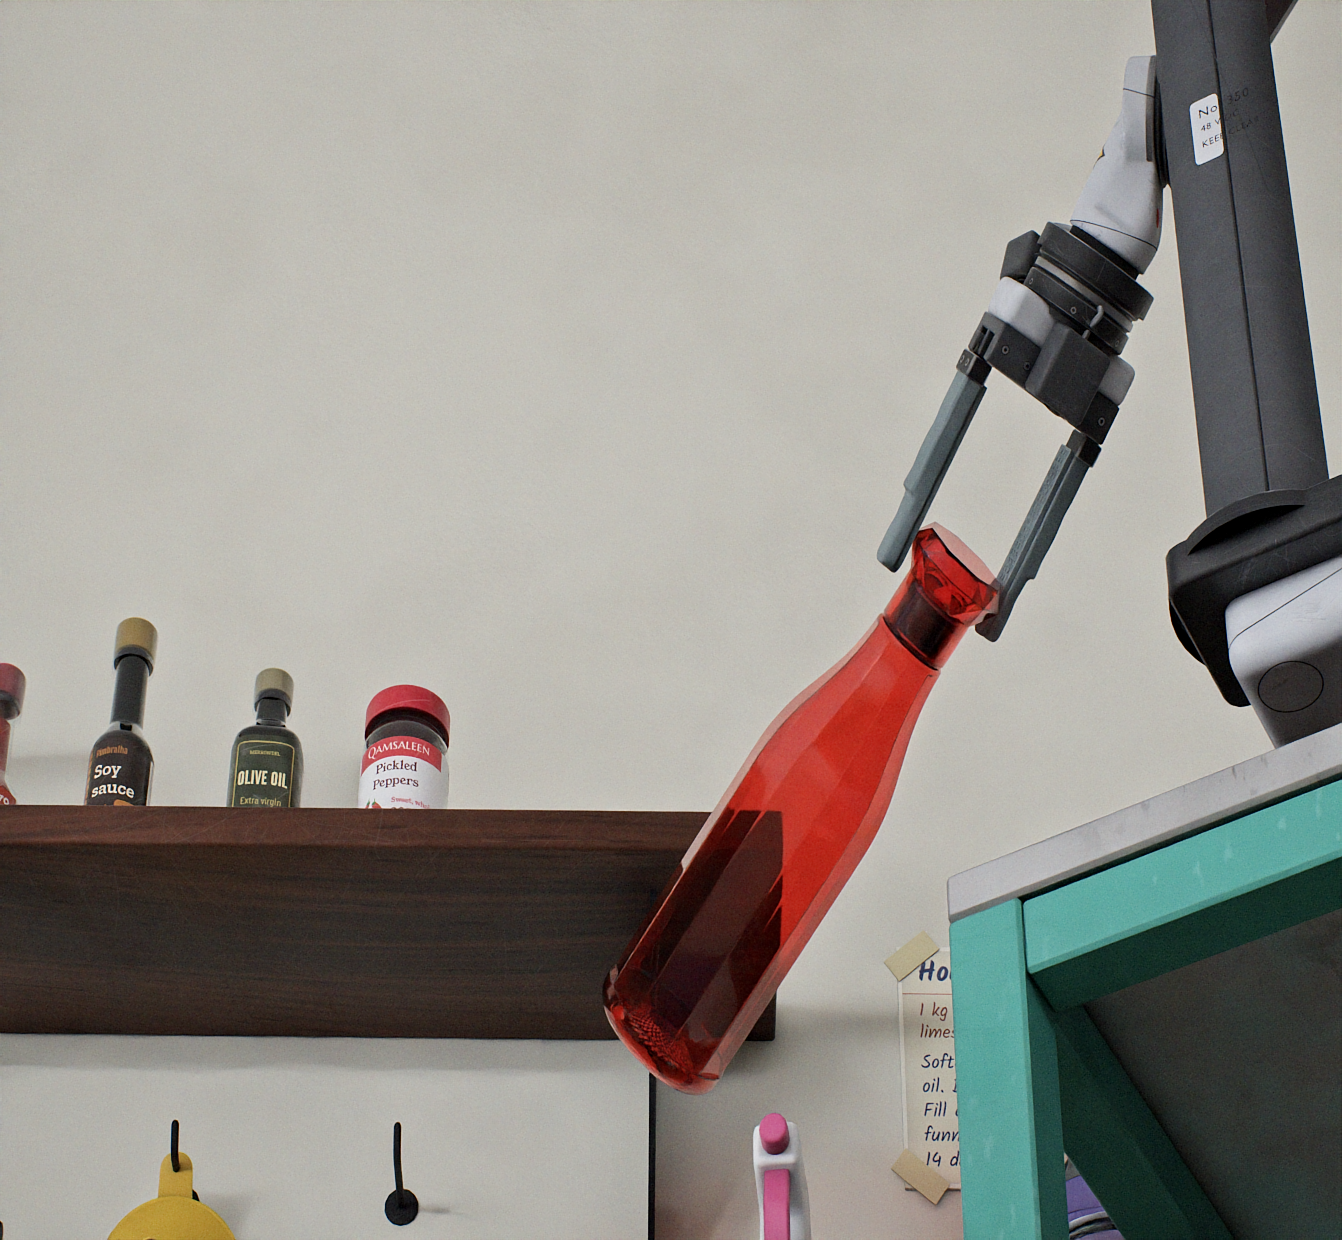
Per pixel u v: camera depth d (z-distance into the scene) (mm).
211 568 2353
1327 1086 1191
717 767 2257
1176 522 2376
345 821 2018
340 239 2531
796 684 2296
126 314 2488
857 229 2536
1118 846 1108
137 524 2376
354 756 2262
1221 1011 1163
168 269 2514
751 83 2625
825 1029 2141
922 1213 2067
